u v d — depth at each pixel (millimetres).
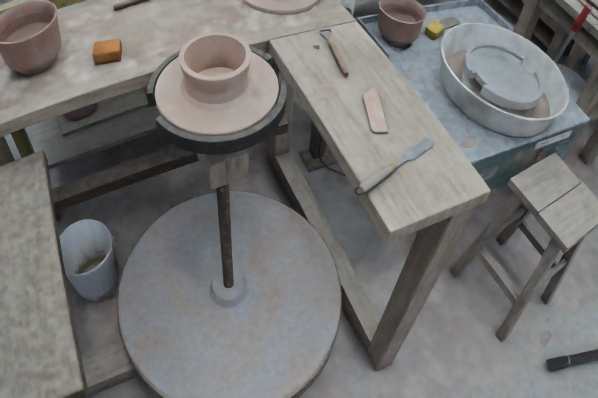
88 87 1033
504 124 1319
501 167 1429
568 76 1939
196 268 1493
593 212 1312
